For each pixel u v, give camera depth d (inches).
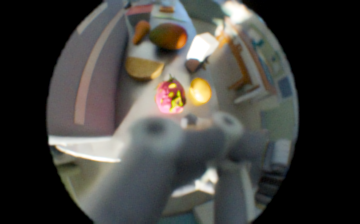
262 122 58.18
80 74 3.10
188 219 28.93
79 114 3.31
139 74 9.00
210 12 54.94
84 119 3.87
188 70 11.27
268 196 4.03
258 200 5.44
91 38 2.98
